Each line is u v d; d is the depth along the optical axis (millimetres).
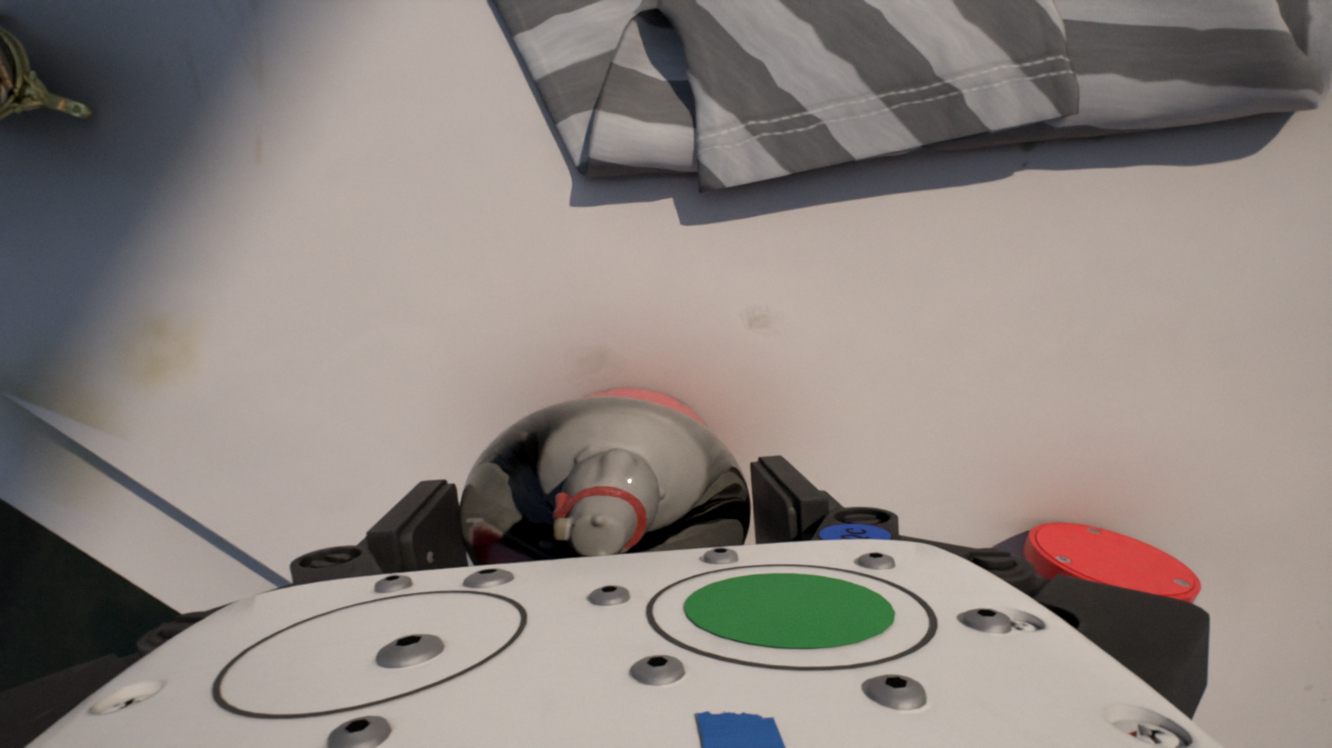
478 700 58
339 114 211
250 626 80
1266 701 237
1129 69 187
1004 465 224
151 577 257
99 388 229
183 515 252
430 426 228
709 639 66
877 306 216
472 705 57
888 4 185
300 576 112
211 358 226
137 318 224
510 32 203
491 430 228
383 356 224
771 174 199
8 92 190
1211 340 215
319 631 76
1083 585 107
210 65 209
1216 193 207
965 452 224
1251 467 222
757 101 193
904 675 59
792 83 191
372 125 211
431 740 52
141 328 225
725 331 219
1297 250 209
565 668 62
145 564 256
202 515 236
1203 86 186
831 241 213
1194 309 213
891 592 78
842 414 223
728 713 53
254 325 223
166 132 213
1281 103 188
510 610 77
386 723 54
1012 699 56
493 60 206
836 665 61
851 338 218
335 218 216
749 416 224
